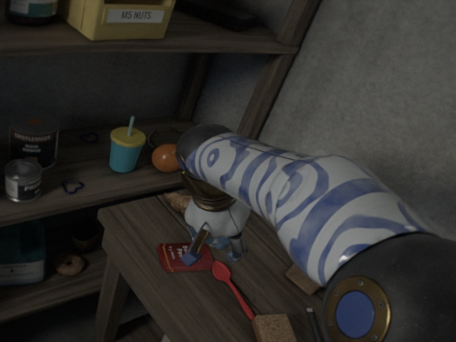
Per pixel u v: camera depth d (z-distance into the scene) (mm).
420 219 231
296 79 996
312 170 270
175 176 1065
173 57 1157
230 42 834
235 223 577
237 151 374
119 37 680
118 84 1113
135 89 1161
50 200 874
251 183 327
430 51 742
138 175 1027
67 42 623
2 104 946
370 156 894
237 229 582
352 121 908
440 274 177
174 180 1051
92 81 1057
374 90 851
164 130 1230
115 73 1082
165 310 792
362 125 891
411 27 757
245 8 1062
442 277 176
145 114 1252
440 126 763
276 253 953
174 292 786
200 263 859
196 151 436
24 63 908
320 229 236
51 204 866
